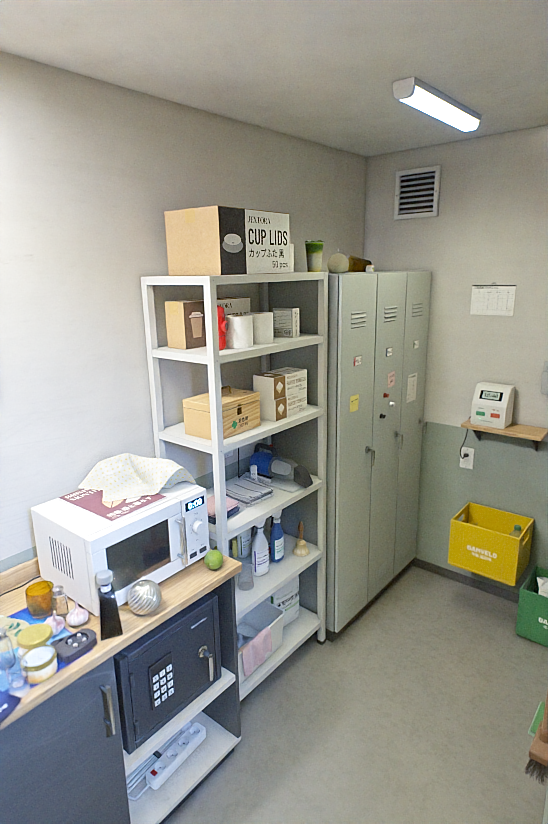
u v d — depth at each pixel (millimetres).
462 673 2411
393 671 2429
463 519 2892
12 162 1498
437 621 2760
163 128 1865
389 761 1996
